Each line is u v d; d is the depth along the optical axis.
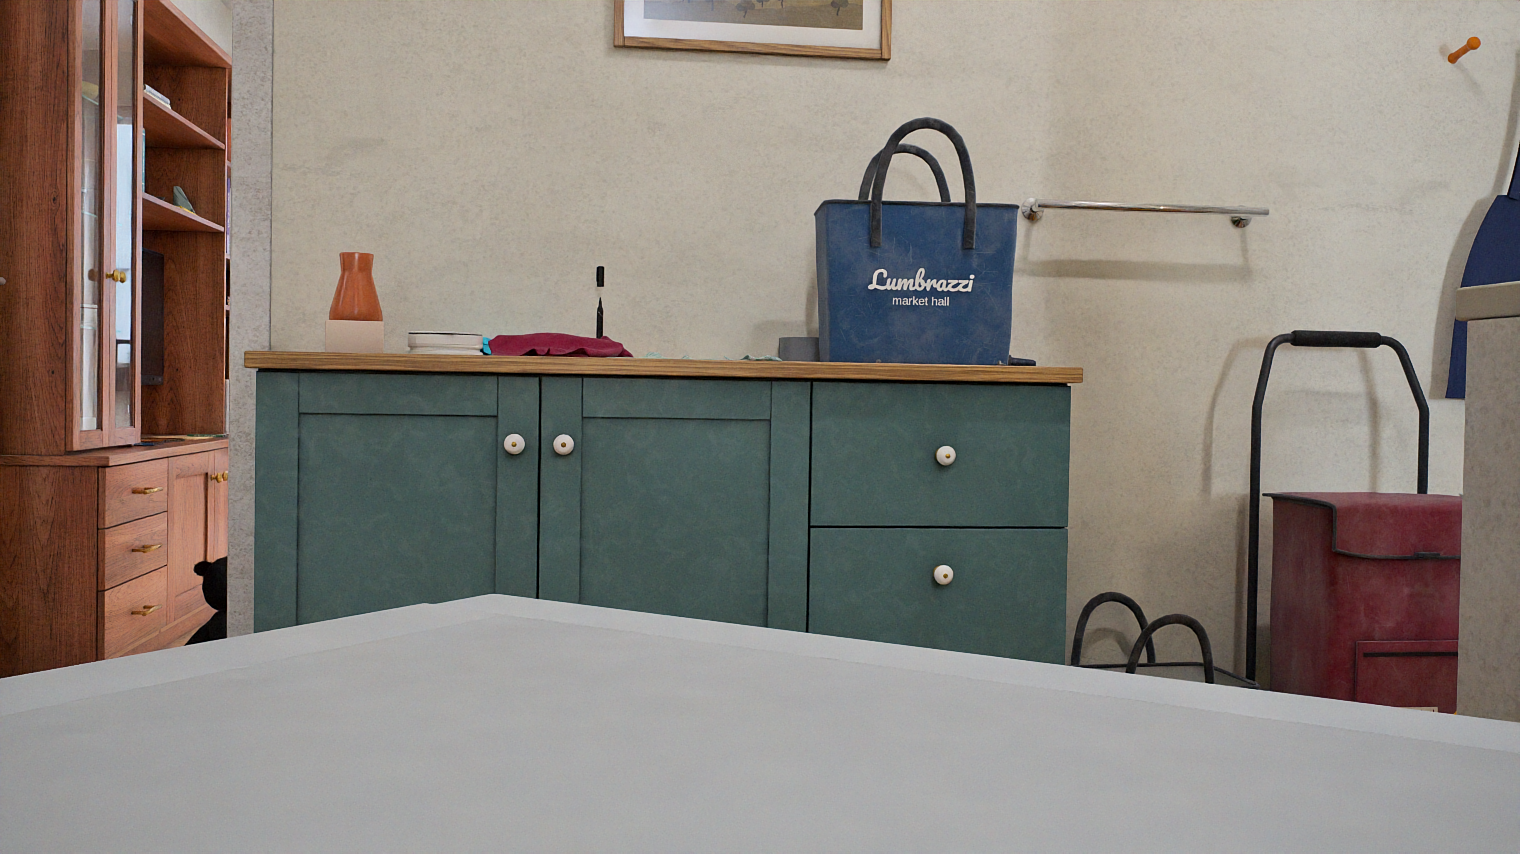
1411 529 2.148
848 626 1.981
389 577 1.900
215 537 4.332
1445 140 2.512
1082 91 2.419
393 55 2.262
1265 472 2.480
